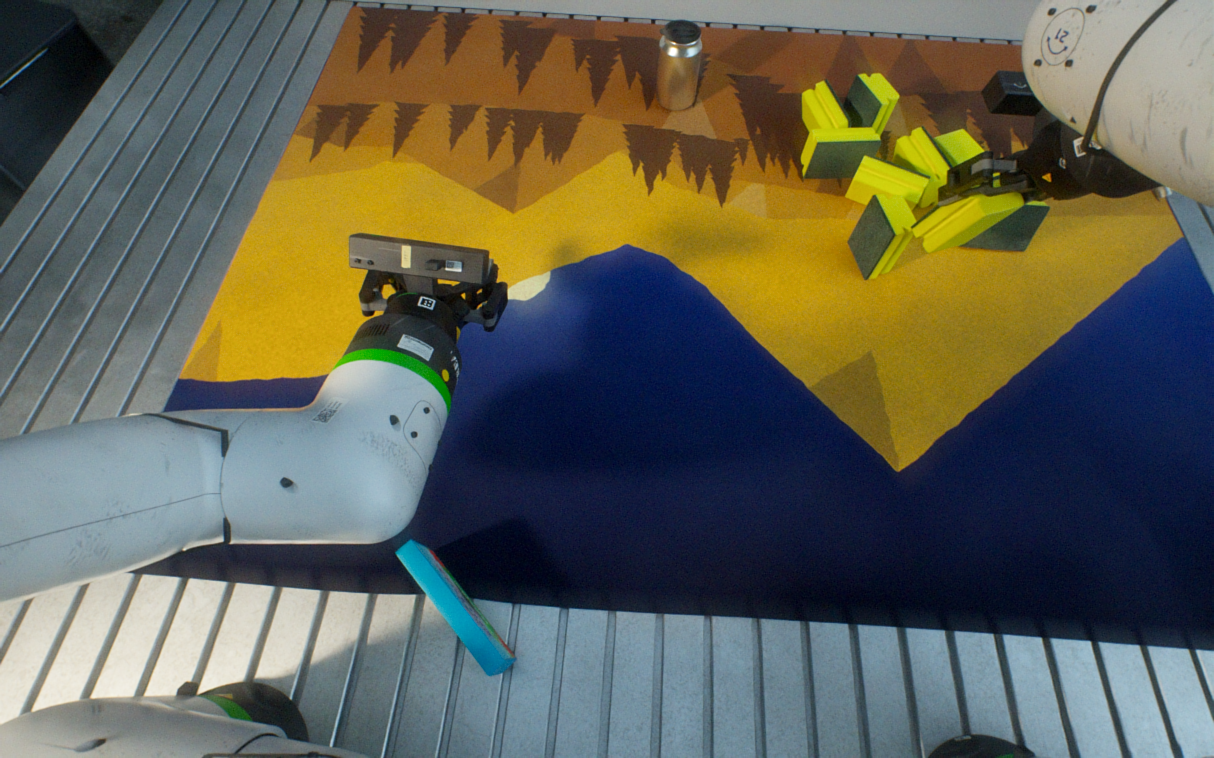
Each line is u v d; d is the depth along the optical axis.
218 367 0.755
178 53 1.044
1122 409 0.754
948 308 0.821
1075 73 0.341
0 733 0.374
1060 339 0.801
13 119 1.168
